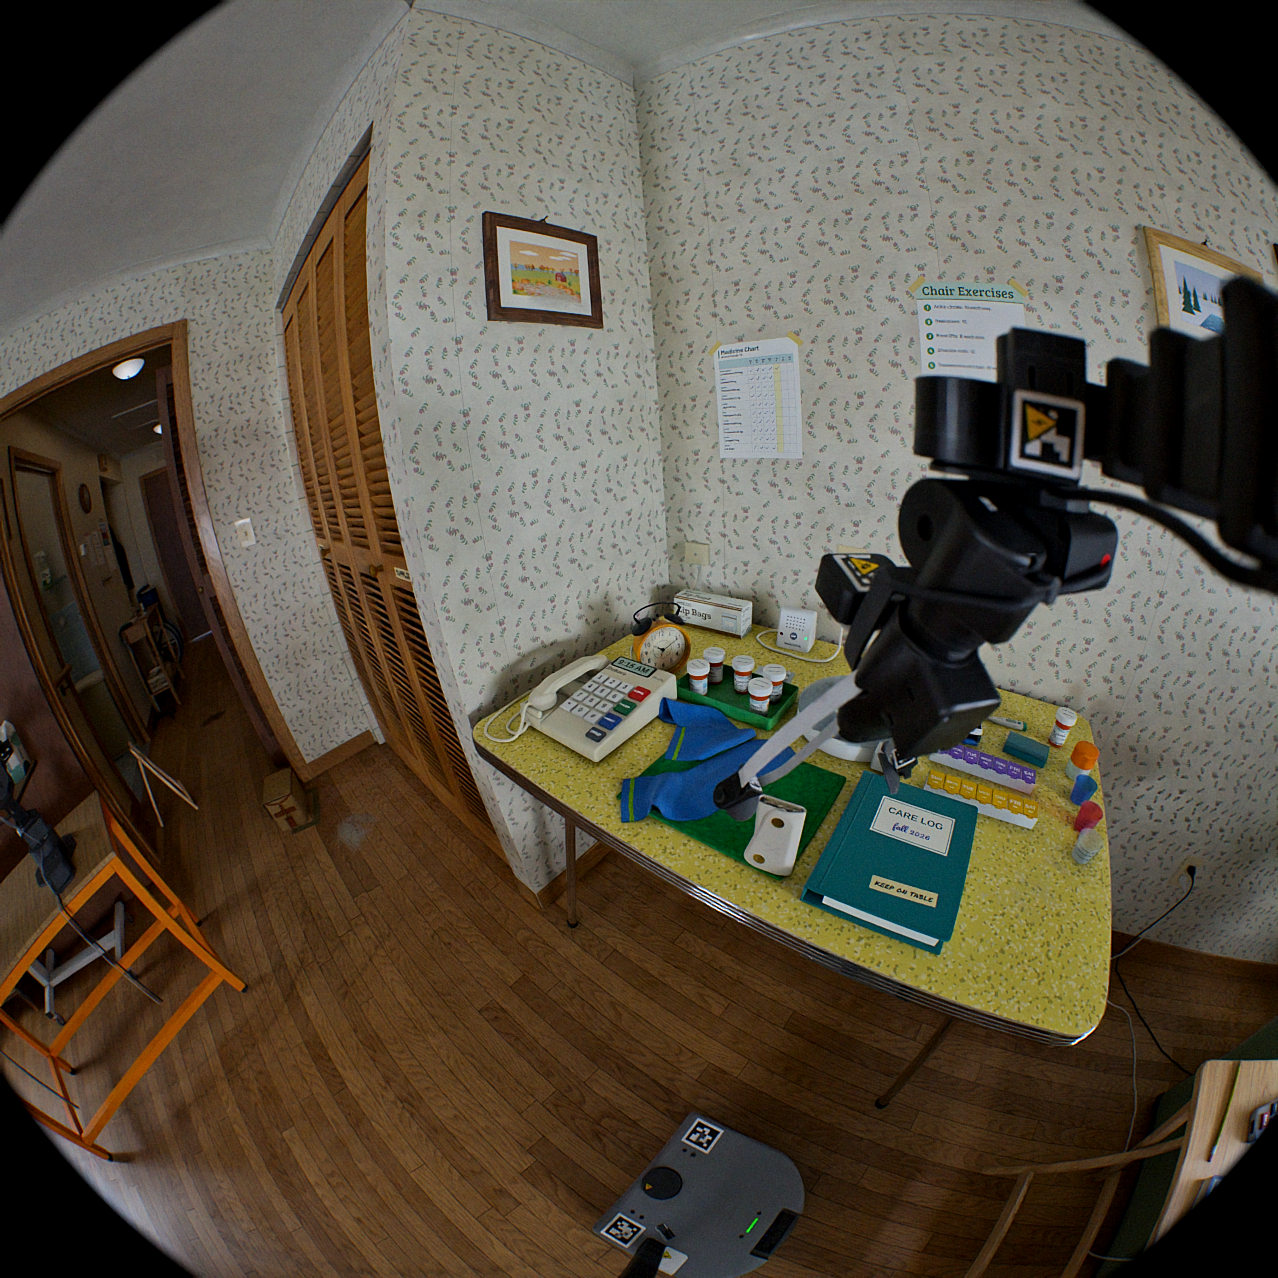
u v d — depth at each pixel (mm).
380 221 463
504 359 741
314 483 1267
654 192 802
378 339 586
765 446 979
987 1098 527
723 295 862
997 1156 375
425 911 1192
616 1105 703
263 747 1944
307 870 1278
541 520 927
